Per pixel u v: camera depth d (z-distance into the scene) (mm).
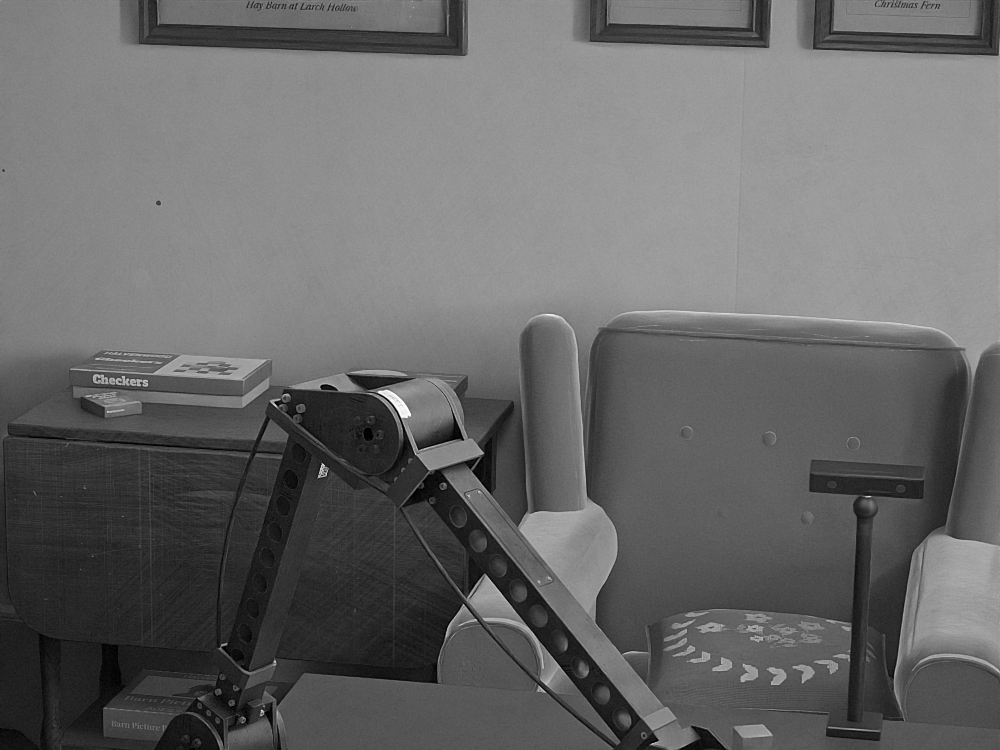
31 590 4035
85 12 4253
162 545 3973
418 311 4251
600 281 4177
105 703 4338
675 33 4049
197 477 3936
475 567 4226
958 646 3342
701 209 4117
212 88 4238
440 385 2114
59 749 4151
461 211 4198
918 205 4046
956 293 4064
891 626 3900
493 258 4205
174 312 4338
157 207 4303
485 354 4244
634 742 1977
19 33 4285
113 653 4404
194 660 4453
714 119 4081
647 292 4165
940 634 3381
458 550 3876
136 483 3959
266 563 2239
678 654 3596
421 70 4160
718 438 3946
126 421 4027
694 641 3628
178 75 4245
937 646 3346
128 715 4166
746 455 3938
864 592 2780
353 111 4198
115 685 4413
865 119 4033
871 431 3902
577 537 3816
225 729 2256
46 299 4380
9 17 4282
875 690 3503
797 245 4099
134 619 4010
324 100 4204
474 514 2048
